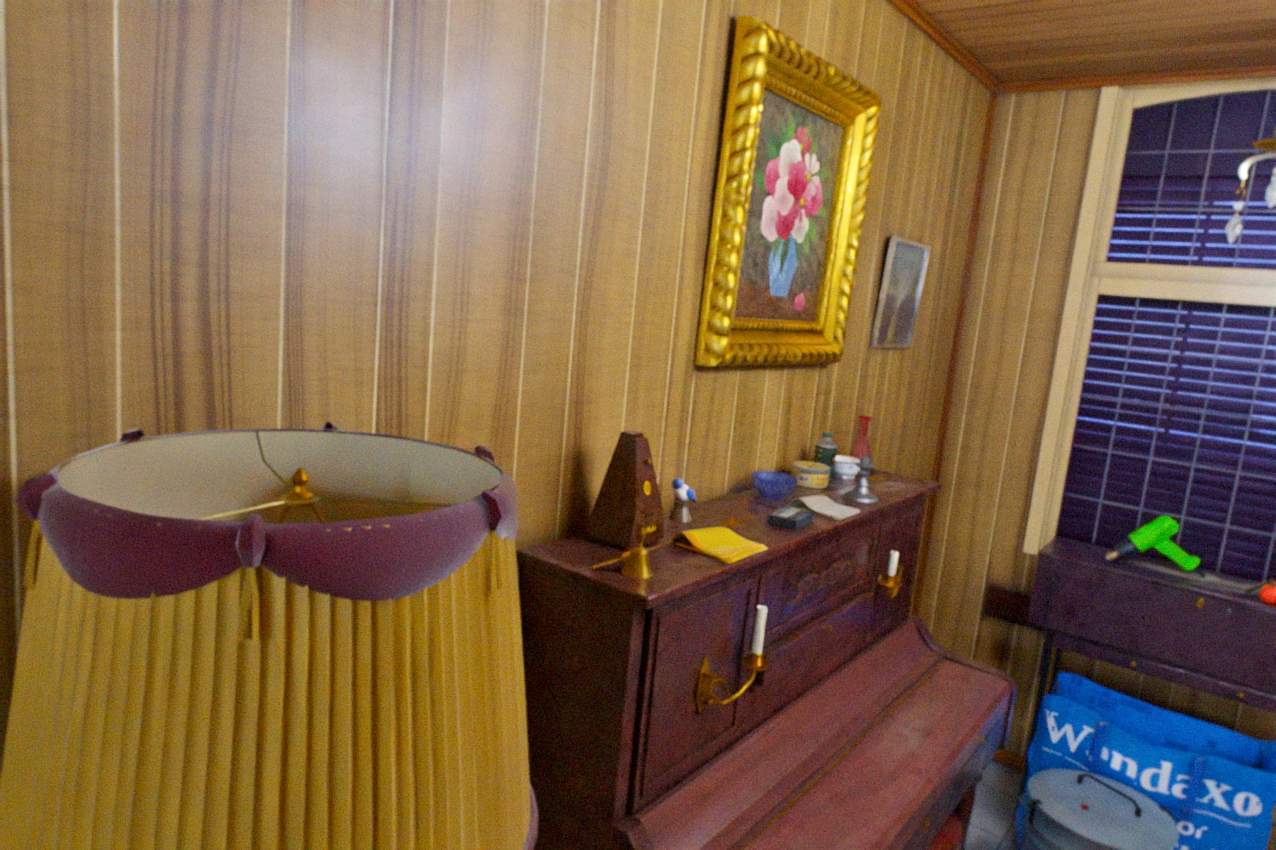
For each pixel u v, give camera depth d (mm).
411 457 1047
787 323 2237
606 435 1737
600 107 1557
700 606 1541
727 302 1904
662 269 1794
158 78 966
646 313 1775
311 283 1159
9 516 923
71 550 659
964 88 3062
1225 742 2685
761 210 2047
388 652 699
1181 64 2857
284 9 1067
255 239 1087
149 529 642
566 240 1545
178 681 651
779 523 1873
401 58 1211
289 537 652
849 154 2313
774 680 1841
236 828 661
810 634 1926
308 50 1101
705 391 2012
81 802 664
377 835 709
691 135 1795
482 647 794
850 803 1736
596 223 1603
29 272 900
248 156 1062
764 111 1971
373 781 703
